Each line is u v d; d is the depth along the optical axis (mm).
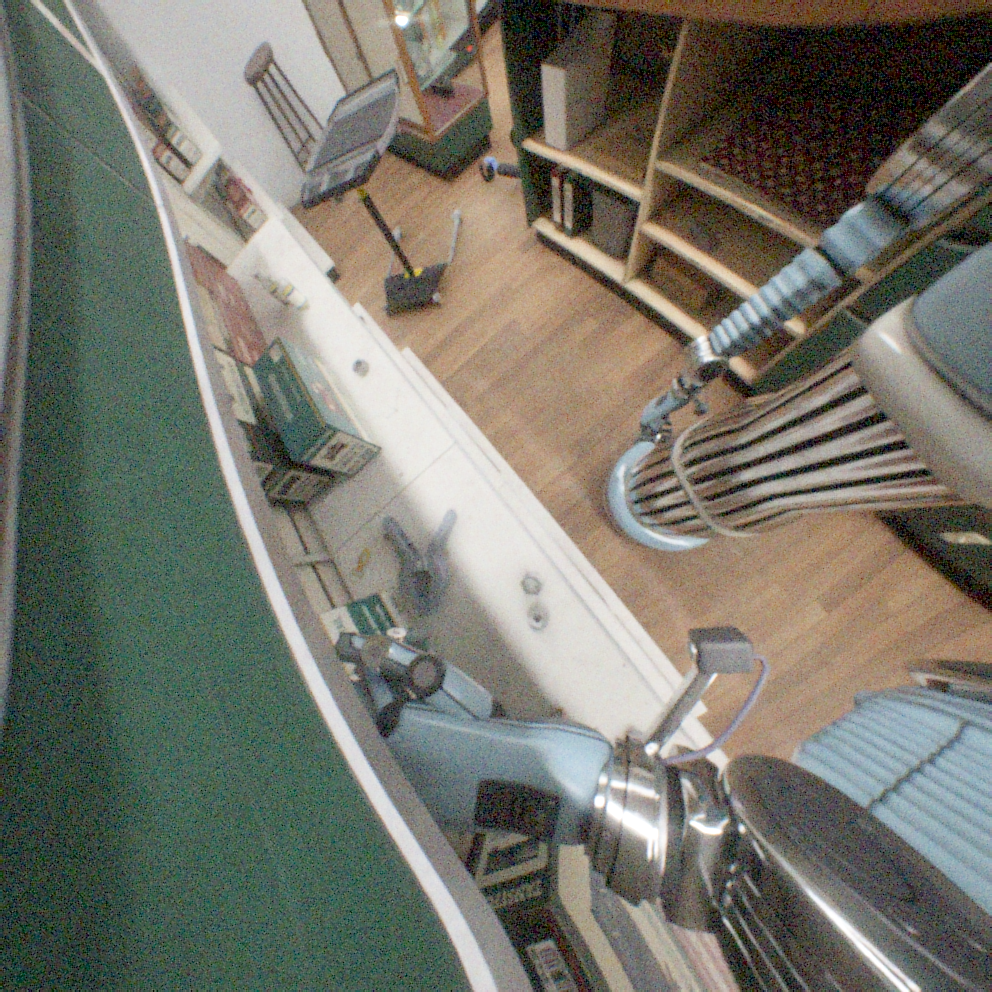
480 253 1582
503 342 1451
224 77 1625
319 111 1966
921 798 91
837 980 59
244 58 1617
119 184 77
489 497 400
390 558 436
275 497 435
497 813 105
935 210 202
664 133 635
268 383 401
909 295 465
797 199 558
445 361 1545
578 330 1335
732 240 800
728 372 1076
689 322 1073
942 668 160
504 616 371
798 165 565
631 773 102
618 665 322
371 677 150
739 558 1015
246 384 443
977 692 142
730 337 385
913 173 202
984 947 60
